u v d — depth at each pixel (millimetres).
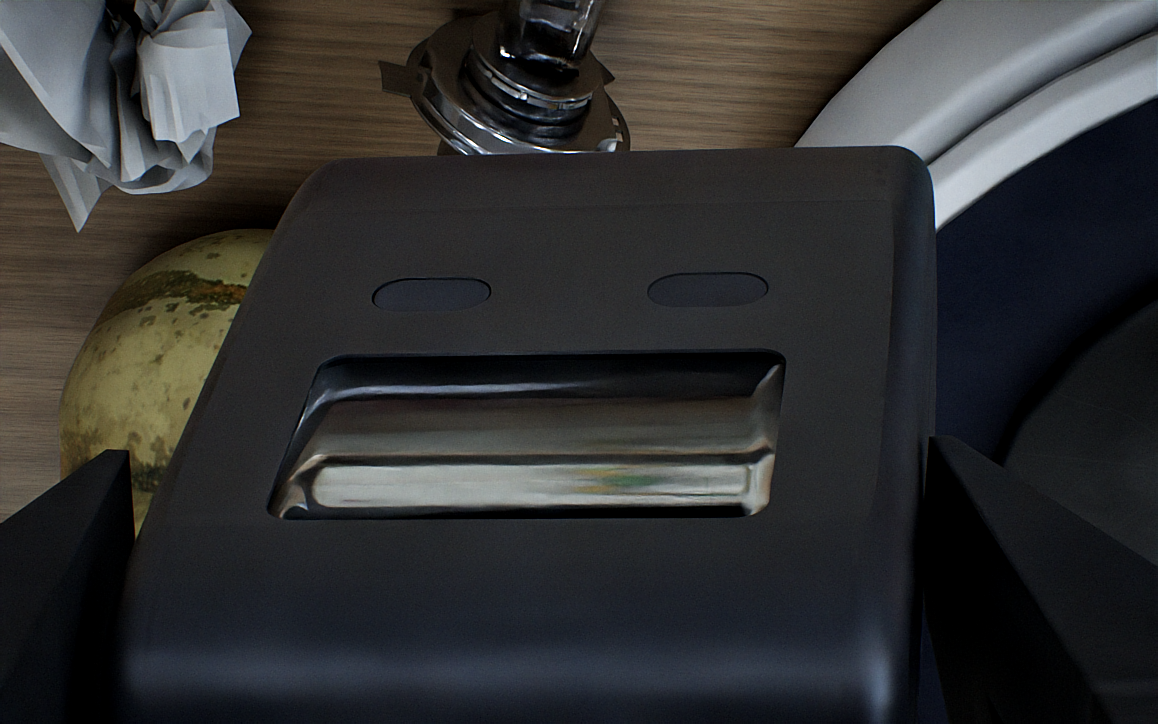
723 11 572
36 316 620
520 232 217
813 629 175
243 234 579
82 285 614
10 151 584
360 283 212
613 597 178
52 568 182
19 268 609
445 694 177
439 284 212
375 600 180
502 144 537
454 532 183
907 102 559
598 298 208
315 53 571
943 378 586
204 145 554
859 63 586
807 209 217
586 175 225
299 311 210
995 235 556
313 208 224
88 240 605
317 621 179
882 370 196
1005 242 558
